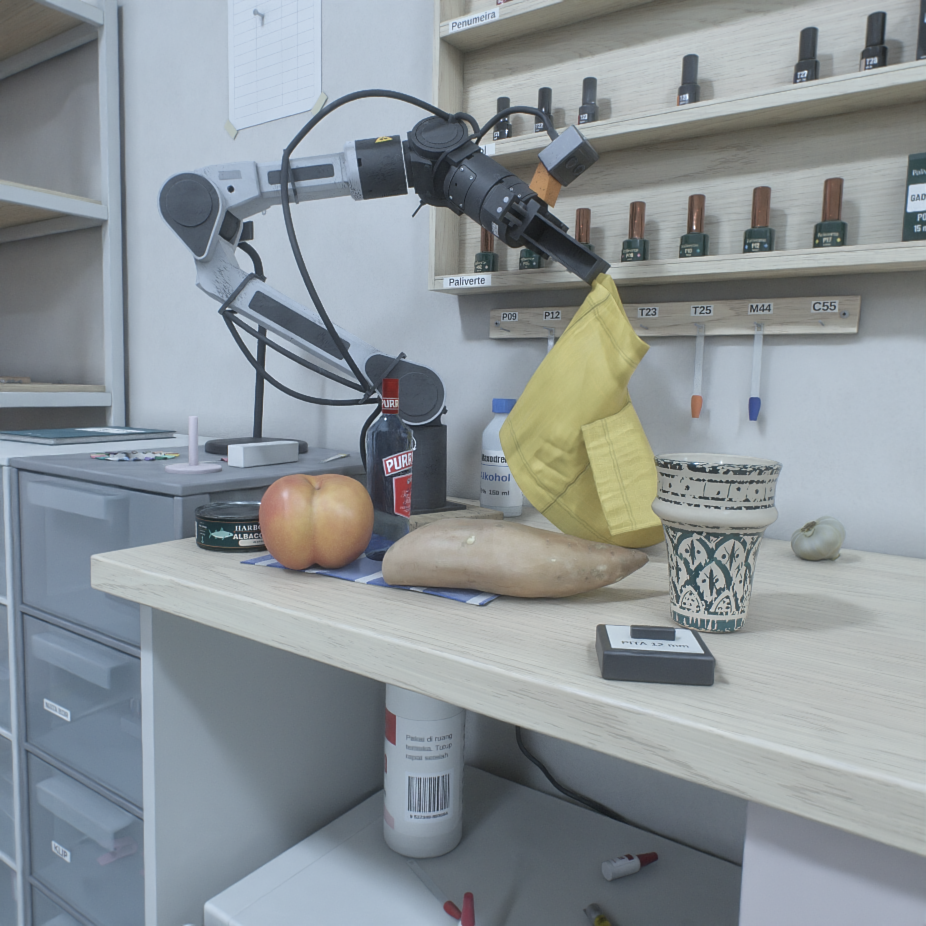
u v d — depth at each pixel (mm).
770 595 581
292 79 1159
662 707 374
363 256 1103
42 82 1572
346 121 1104
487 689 424
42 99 1577
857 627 507
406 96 744
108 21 1373
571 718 395
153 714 689
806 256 707
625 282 842
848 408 753
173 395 1386
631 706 376
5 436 1150
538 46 909
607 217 873
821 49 736
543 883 748
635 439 679
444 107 945
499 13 876
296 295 1187
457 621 499
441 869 765
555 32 895
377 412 827
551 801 895
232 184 758
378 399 816
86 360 1546
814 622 516
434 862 776
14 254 1686
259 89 1202
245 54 1215
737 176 788
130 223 1427
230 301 768
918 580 638
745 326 793
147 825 705
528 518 884
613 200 867
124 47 1402
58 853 927
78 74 1494
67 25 1430
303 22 1138
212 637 735
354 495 604
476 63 959
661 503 491
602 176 873
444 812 780
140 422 1452
